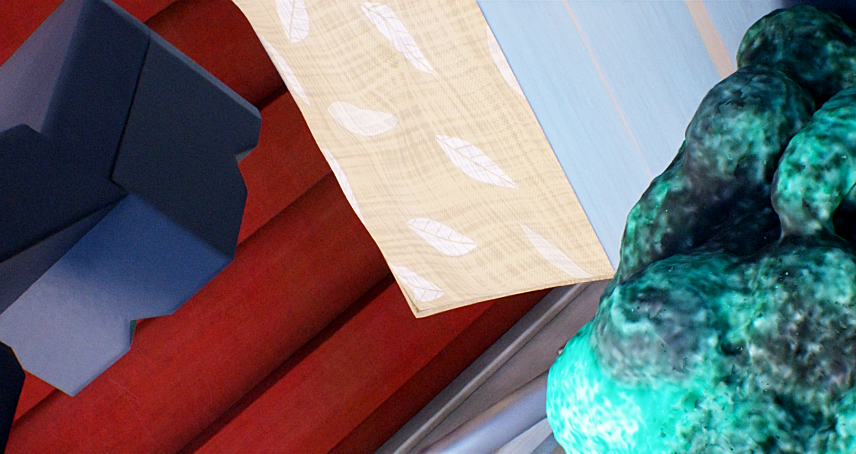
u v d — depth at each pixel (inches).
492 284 32.28
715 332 9.46
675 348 9.43
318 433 54.34
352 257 56.19
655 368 9.48
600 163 13.44
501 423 32.19
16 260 4.03
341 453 55.90
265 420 53.21
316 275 55.38
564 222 29.65
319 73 31.53
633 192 13.37
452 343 58.53
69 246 4.44
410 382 57.51
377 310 55.67
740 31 11.71
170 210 4.45
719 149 10.21
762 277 9.50
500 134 29.05
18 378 3.74
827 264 9.38
